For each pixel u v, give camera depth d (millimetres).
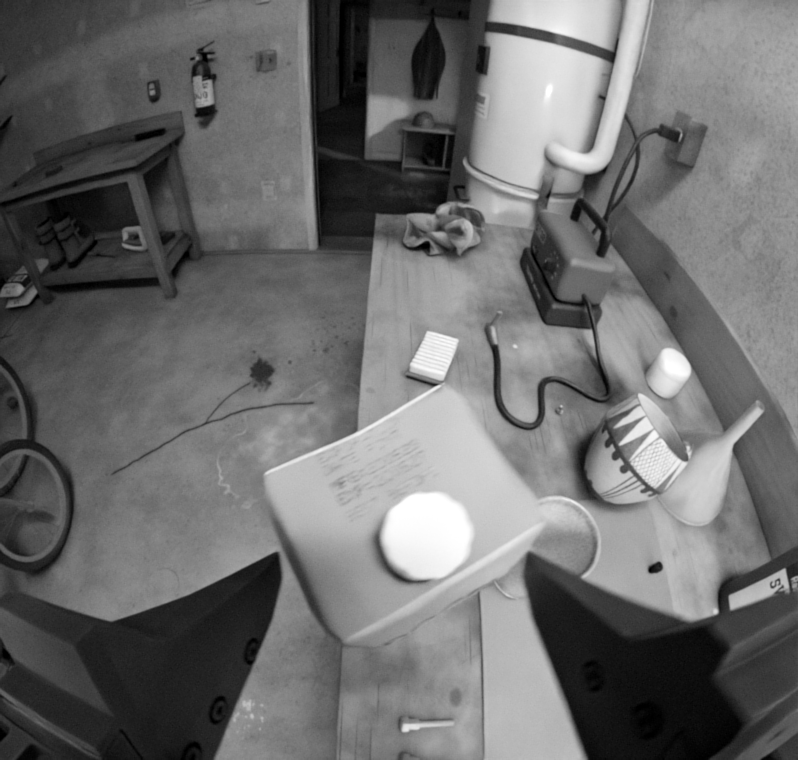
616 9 530
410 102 3223
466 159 1063
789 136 297
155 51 1402
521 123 794
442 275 723
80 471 1340
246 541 1240
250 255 2395
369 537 97
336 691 937
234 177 2052
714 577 347
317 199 2222
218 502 1326
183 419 1554
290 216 2266
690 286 595
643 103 672
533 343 611
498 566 99
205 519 1278
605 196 933
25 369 1692
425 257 763
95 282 2232
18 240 1683
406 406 120
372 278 706
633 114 725
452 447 109
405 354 582
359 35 8590
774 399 394
